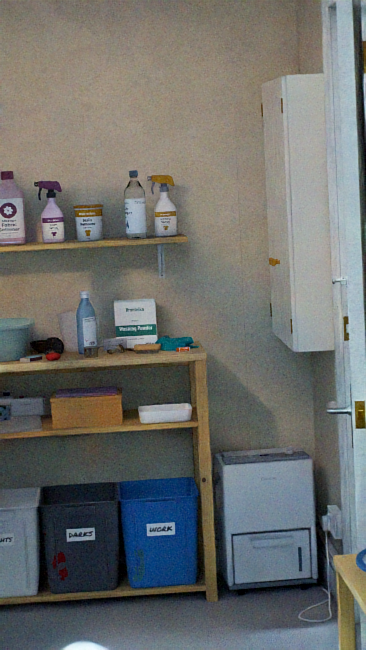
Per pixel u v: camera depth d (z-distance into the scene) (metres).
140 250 5.748
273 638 5.082
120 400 5.462
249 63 5.701
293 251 5.198
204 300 5.786
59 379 5.780
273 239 5.592
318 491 5.866
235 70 5.700
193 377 5.749
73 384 5.786
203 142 5.721
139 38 5.663
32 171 5.688
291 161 5.161
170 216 5.602
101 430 5.431
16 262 5.721
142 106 5.691
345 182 3.425
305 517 5.547
